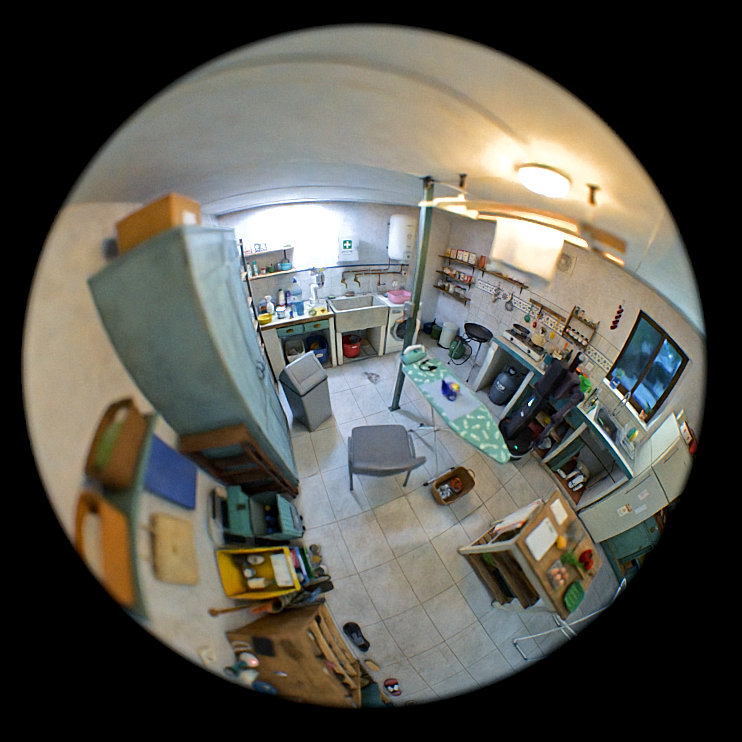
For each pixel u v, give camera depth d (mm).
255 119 204
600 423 1049
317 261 2446
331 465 1772
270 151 455
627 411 783
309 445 1932
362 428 1621
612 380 1020
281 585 572
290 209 1863
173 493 458
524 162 306
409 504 1474
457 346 2845
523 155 267
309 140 426
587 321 1193
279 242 1976
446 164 597
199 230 434
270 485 1304
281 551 781
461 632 414
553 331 1705
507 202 890
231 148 324
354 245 2363
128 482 208
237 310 927
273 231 1960
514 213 583
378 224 2394
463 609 611
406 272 3018
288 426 1981
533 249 645
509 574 571
